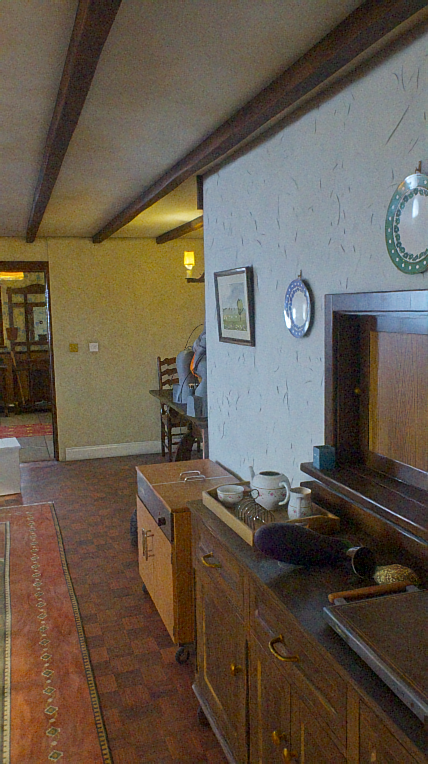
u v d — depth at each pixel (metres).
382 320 1.969
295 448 2.441
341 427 2.120
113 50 1.707
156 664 2.705
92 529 4.370
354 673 1.179
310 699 1.371
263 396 2.723
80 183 3.518
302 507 1.929
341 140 1.977
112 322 6.332
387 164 1.750
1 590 3.438
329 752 1.298
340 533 1.896
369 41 1.534
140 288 6.373
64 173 3.249
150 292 6.406
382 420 2.009
